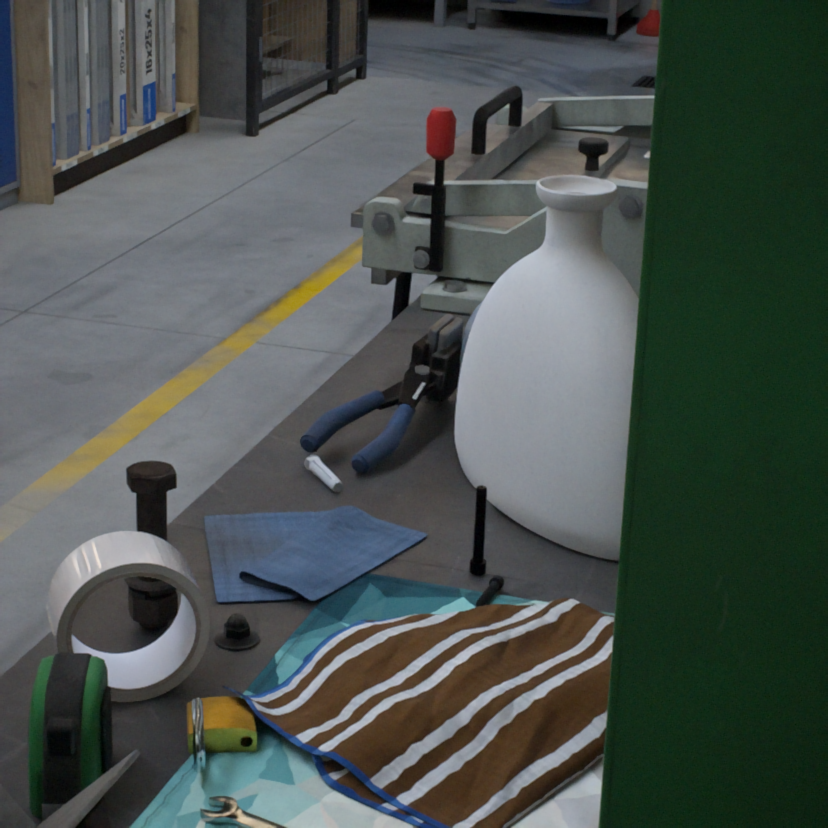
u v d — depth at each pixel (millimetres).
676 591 449
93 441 3937
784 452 430
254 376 4337
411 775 1124
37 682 1089
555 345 1426
